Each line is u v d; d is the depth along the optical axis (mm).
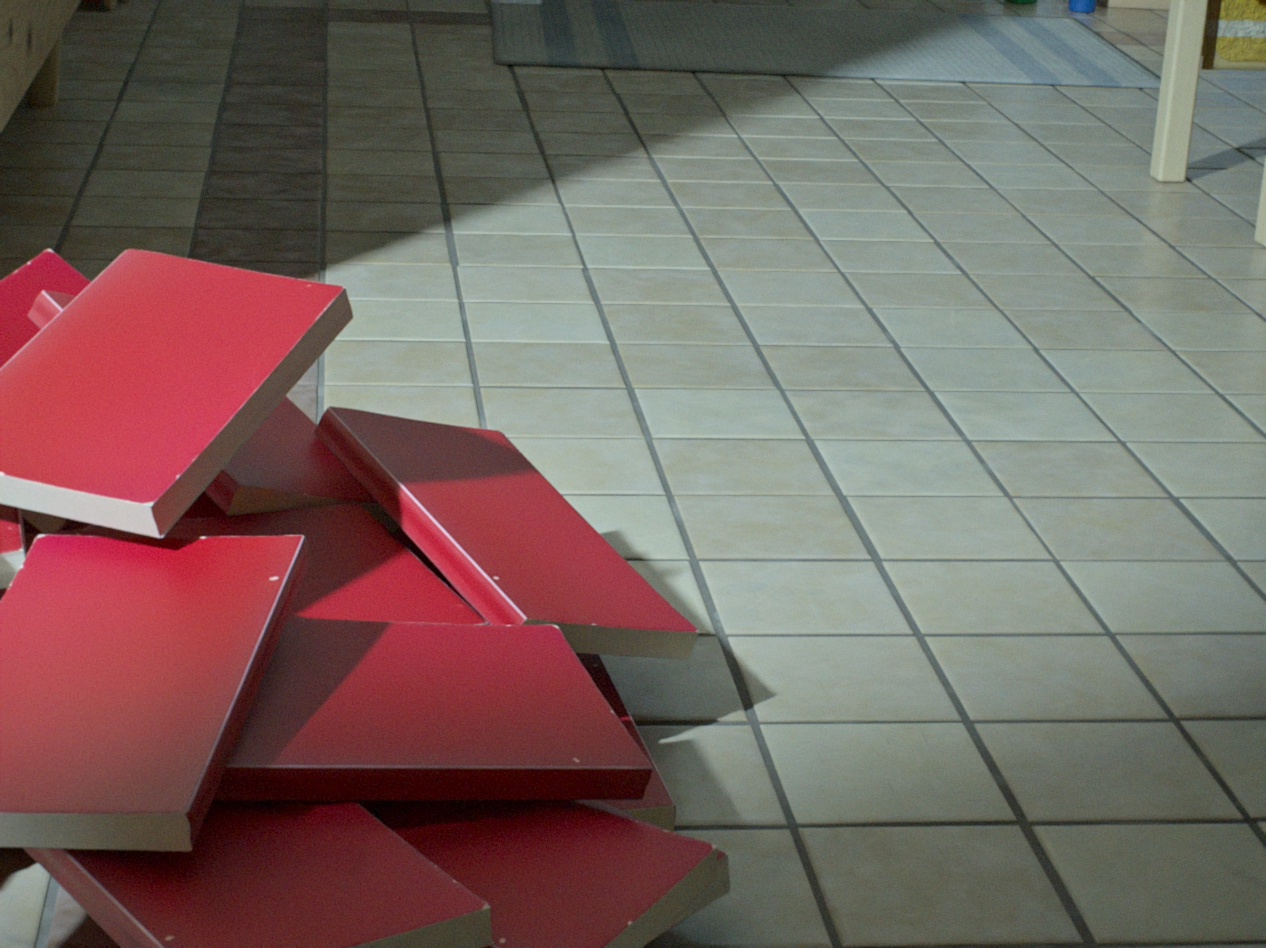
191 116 2396
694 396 1624
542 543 1142
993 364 1728
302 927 827
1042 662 1236
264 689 949
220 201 2073
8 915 955
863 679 1205
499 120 2450
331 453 1206
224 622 940
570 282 1881
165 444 1010
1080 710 1184
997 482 1495
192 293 1107
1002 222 2138
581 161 2290
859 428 1577
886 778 1104
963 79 2778
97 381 1049
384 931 830
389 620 1055
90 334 1079
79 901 856
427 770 925
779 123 2505
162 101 2463
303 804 914
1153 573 1360
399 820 942
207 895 841
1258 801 1100
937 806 1080
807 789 1090
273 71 2639
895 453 1534
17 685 915
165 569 977
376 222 2030
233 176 2163
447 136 2366
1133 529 1425
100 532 1062
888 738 1144
